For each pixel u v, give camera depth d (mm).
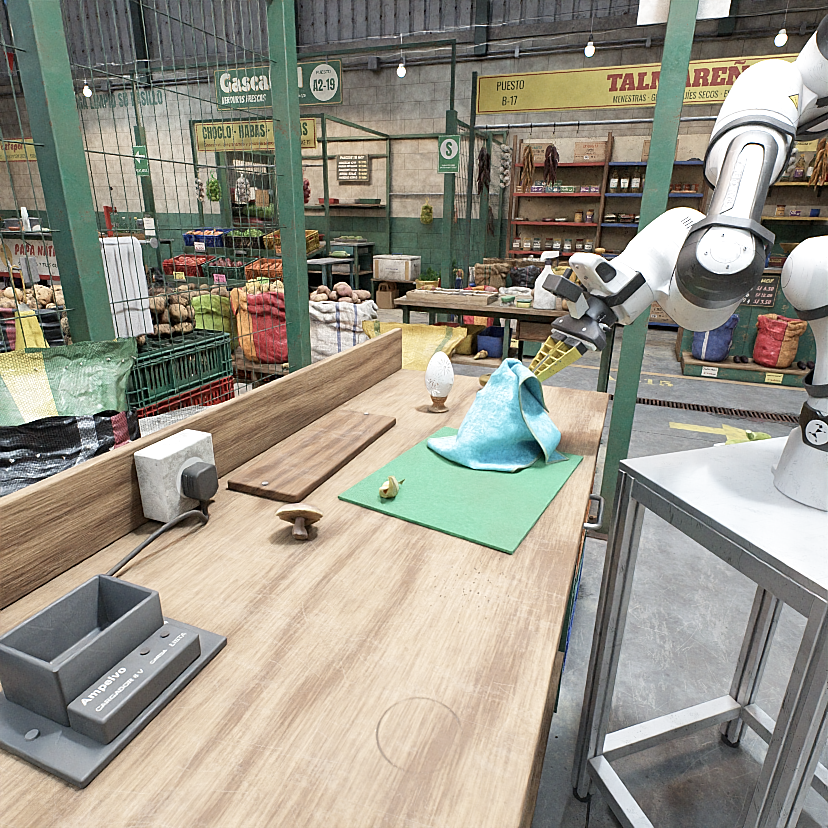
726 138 780
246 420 810
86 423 718
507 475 788
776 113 772
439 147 4742
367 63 7100
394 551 613
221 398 2081
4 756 375
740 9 5627
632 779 1268
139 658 420
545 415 817
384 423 951
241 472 761
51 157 1357
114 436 738
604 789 1117
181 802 348
